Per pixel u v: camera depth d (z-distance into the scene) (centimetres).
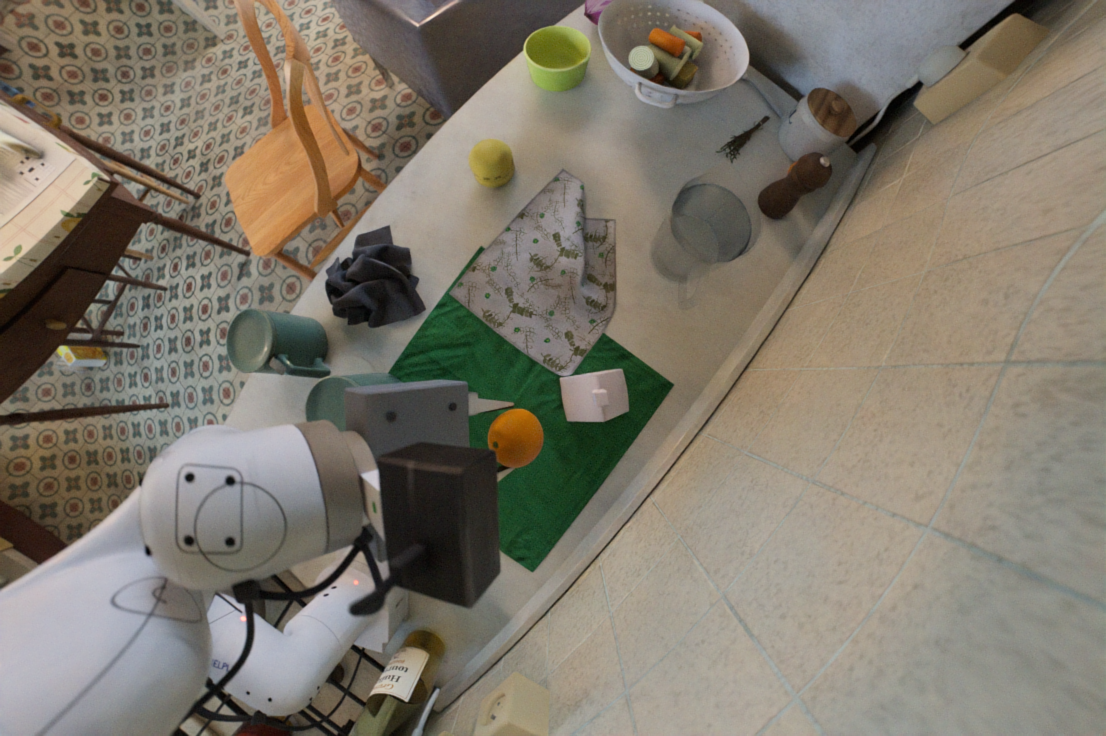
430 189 54.8
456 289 54.0
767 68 57.4
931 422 17.5
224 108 146.7
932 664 9.8
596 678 28.2
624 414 53.5
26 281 72.8
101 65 148.0
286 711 25.0
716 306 54.2
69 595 10.7
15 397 140.8
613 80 55.6
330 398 41.4
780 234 54.6
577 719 25.1
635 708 21.7
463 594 14.4
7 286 69.1
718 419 46.4
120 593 10.8
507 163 50.5
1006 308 15.4
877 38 37.5
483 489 15.7
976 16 31.2
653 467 49.9
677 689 20.4
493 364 53.7
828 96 44.3
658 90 45.7
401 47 84.6
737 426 40.8
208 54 148.3
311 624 34.2
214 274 143.2
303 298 54.2
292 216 98.3
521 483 53.1
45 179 68.4
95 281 81.9
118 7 149.3
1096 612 8.4
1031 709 8.2
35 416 90.0
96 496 138.8
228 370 141.6
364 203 144.1
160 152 146.0
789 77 55.7
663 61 46.5
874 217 39.9
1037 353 12.8
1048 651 8.5
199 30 148.9
